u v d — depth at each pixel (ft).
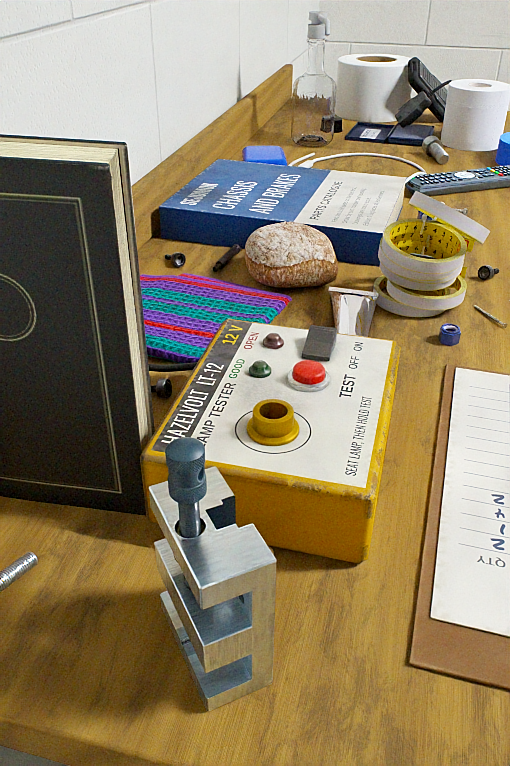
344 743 1.132
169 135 3.192
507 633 1.289
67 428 1.454
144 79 2.841
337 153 3.958
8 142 1.262
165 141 3.156
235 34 3.939
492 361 2.110
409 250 2.493
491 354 2.144
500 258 2.748
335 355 1.747
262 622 1.108
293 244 2.403
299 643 1.288
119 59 2.600
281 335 1.829
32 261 1.244
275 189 3.011
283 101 4.927
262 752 1.120
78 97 2.349
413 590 1.391
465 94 3.873
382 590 1.390
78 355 1.344
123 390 1.372
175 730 1.149
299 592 1.385
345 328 2.051
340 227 2.646
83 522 1.542
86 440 1.464
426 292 2.496
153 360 2.105
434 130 4.396
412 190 3.353
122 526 1.532
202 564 1.033
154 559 1.454
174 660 1.257
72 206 1.172
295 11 5.320
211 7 3.491
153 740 1.135
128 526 1.532
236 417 1.529
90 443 1.467
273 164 3.314
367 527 1.376
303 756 1.115
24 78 2.033
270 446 1.446
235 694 1.183
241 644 1.114
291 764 1.104
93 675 1.232
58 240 1.212
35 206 1.183
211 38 3.557
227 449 1.437
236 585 1.030
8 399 1.435
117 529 1.525
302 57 5.819
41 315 1.306
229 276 2.599
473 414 1.857
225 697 1.174
